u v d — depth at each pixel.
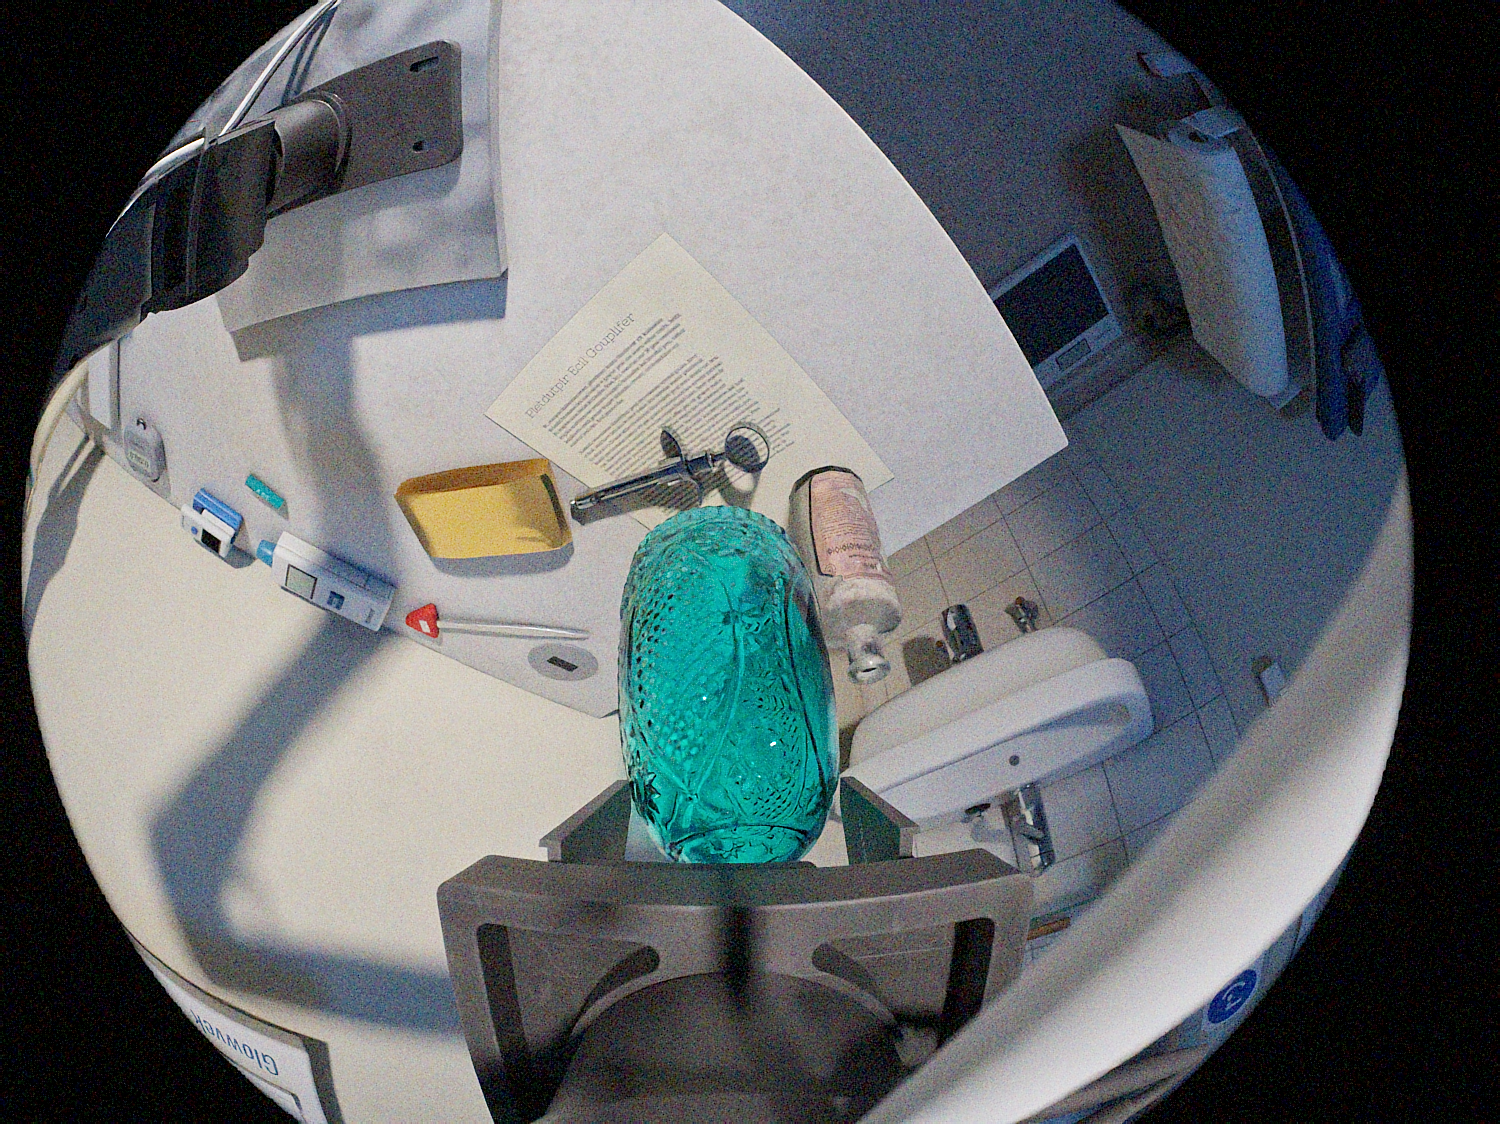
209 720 0.325
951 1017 0.077
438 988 0.356
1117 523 0.935
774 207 0.249
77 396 0.202
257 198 0.111
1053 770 0.752
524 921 0.073
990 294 0.957
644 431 0.360
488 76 0.166
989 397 0.343
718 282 0.283
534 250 0.259
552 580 0.473
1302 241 0.258
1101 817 0.724
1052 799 0.812
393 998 0.318
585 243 0.260
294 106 0.121
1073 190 0.763
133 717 0.254
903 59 0.610
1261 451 0.697
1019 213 0.829
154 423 0.285
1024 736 0.813
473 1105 0.285
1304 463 0.598
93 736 0.200
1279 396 0.566
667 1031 0.054
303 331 0.269
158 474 0.311
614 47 0.173
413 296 0.269
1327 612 0.495
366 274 0.237
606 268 0.273
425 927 0.388
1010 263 0.920
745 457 0.380
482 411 0.338
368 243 0.223
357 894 0.358
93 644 0.234
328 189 0.183
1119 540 0.919
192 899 0.222
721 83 0.194
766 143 0.221
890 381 0.335
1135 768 0.718
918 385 0.337
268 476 0.355
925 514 0.429
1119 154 0.664
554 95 0.191
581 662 0.572
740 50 0.179
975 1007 0.069
